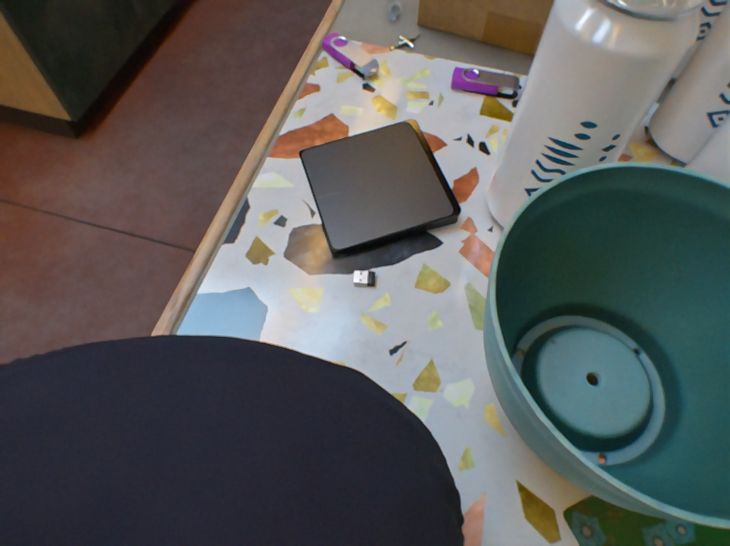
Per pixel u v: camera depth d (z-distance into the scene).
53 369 0.139
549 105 0.251
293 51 1.815
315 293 0.321
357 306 0.317
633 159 0.383
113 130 1.607
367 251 0.337
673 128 0.363
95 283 1.333
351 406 0.167
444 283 0.326
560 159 0.270
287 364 0.167
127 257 1.375
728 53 0.308
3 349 1.237
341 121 0.397
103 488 0.122
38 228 1.416
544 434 0.184
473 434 0.279
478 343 0.306
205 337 0.166
